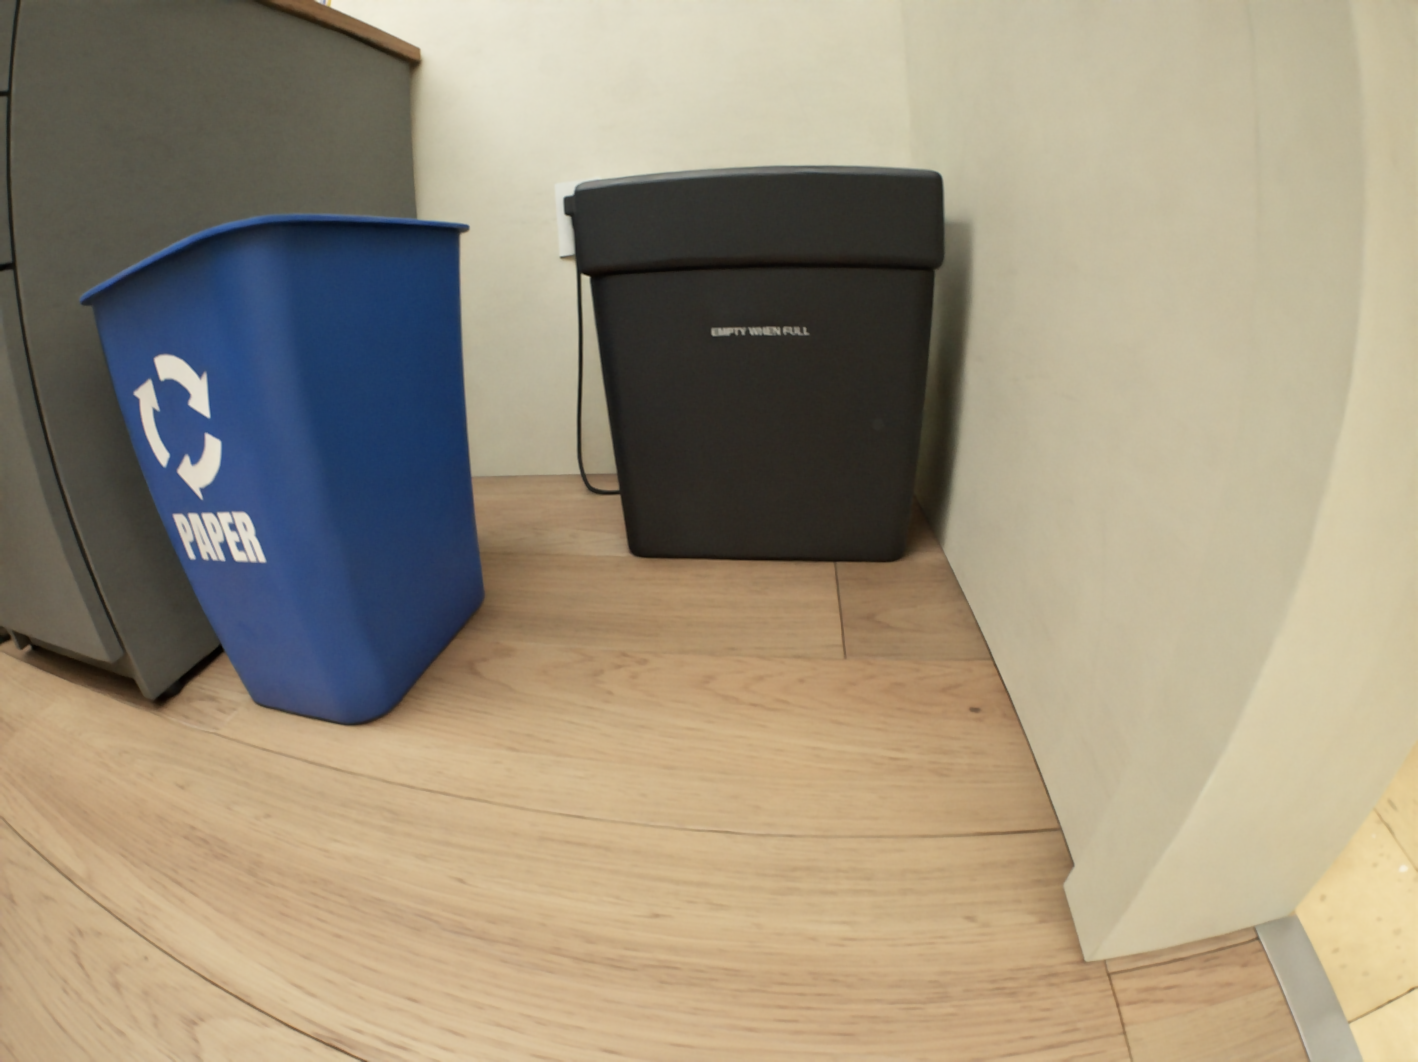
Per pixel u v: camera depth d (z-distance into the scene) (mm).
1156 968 201
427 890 284
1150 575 232
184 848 282
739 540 636
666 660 488
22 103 184
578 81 693
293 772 361
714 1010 226
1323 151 86
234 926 239
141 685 398
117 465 367
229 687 451
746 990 234
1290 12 74
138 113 299
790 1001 227
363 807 338
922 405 553
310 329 304
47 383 286
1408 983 120
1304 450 121
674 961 251
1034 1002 205
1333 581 122
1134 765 214
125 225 328
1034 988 212
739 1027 217
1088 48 210
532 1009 224
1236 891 186
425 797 350
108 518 361
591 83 693
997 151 379
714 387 564
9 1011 129
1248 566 150
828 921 266
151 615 409
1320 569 121
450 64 689
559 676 472
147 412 296
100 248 309
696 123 706
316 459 329
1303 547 123
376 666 407
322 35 488
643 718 423
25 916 190
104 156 282
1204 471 189
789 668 469
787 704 429
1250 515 149
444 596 504
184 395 286
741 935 263
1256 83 102
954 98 458
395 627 430
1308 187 97
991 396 467
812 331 526
